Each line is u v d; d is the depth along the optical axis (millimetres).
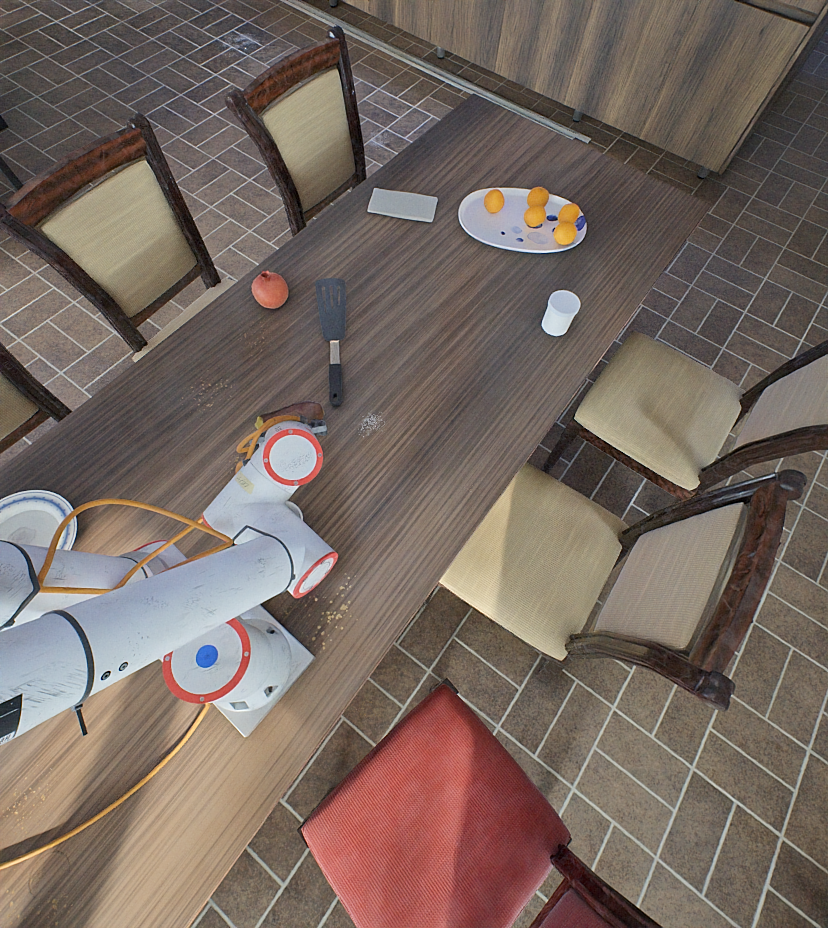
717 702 731
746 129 2360
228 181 2538
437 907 966
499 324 1231
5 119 2662
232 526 666
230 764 814
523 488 1349
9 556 470
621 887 1373
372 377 1149
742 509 938
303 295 1247
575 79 2639
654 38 2326
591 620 1672
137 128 1257
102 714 838
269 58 3015
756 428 1272
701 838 1428
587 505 1342
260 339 1184
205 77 2906
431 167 1479
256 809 790
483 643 1628
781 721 1564
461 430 1098
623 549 1315
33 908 734
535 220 1335
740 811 1459
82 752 815
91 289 1301
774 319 2278
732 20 2133
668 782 1481
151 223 1361
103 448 1047
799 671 1629
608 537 1299
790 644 1664
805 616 1706
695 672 776
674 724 1547
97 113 2721
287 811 1415
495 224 1373
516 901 981
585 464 1923
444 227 1371
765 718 1566
